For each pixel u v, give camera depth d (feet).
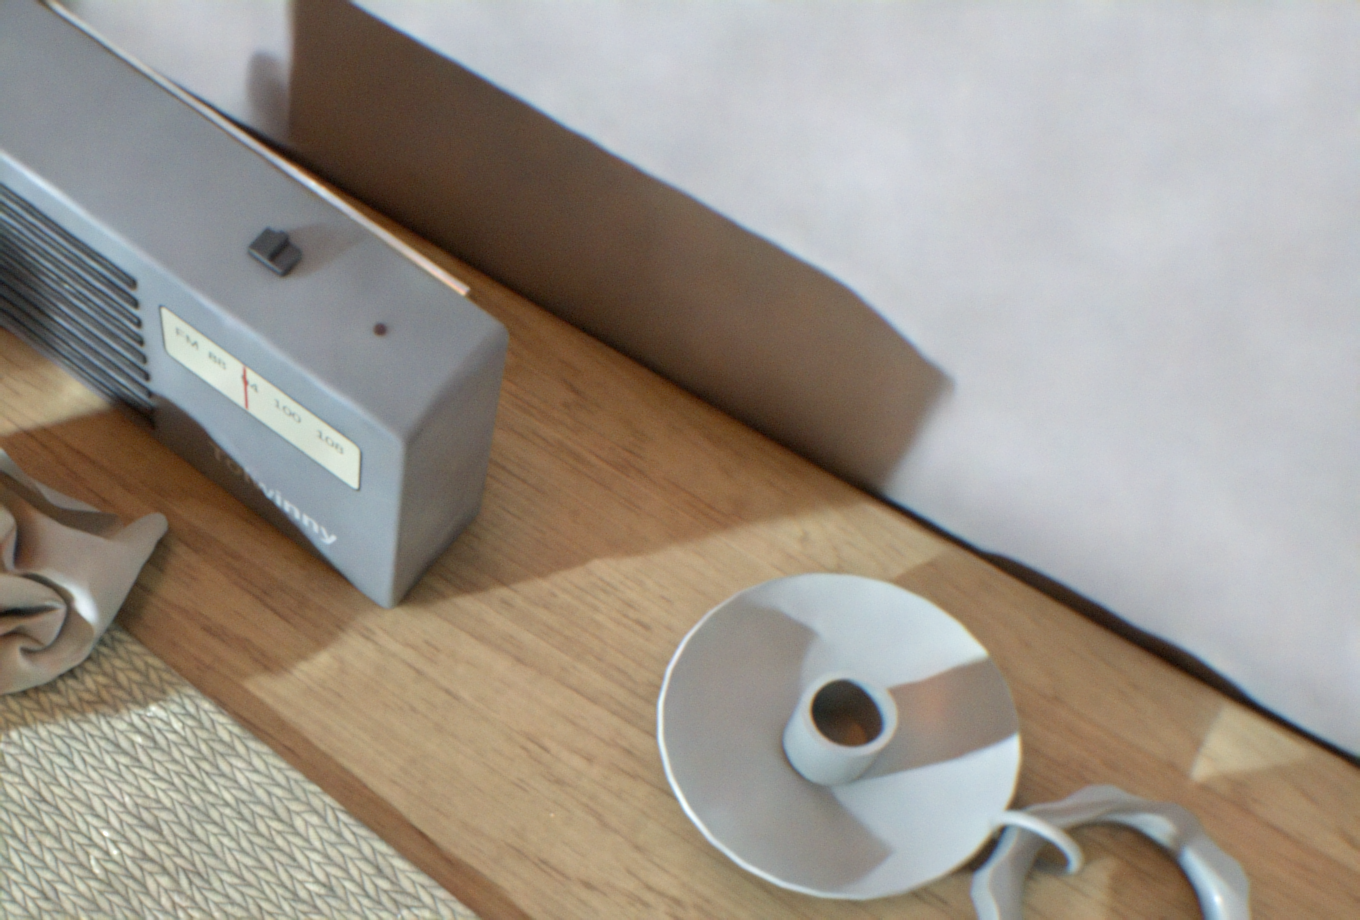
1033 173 1.888
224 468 2.388
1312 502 2.011
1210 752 2.285
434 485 2.184
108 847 2.289
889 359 2.216
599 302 2.459
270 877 2.269
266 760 2.316
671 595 2.377
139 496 2.451
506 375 2.484
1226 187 1.774
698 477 2.426
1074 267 1.949
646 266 2.346
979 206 1.960
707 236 2.237
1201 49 1.682
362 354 2.053
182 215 2.117
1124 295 1.940
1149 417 2.049
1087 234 1.907
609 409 2.462
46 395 2.504
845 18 1.877
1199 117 1.734
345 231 2.102
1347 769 2.273
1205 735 2.291
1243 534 2.105
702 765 2.285
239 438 2.289
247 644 2.380
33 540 2.326
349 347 2.056
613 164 2.238
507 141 2.321
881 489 2.413
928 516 2.399
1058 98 1.804
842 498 2.408
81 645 2.329
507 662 2.358
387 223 2.565
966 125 1.890
